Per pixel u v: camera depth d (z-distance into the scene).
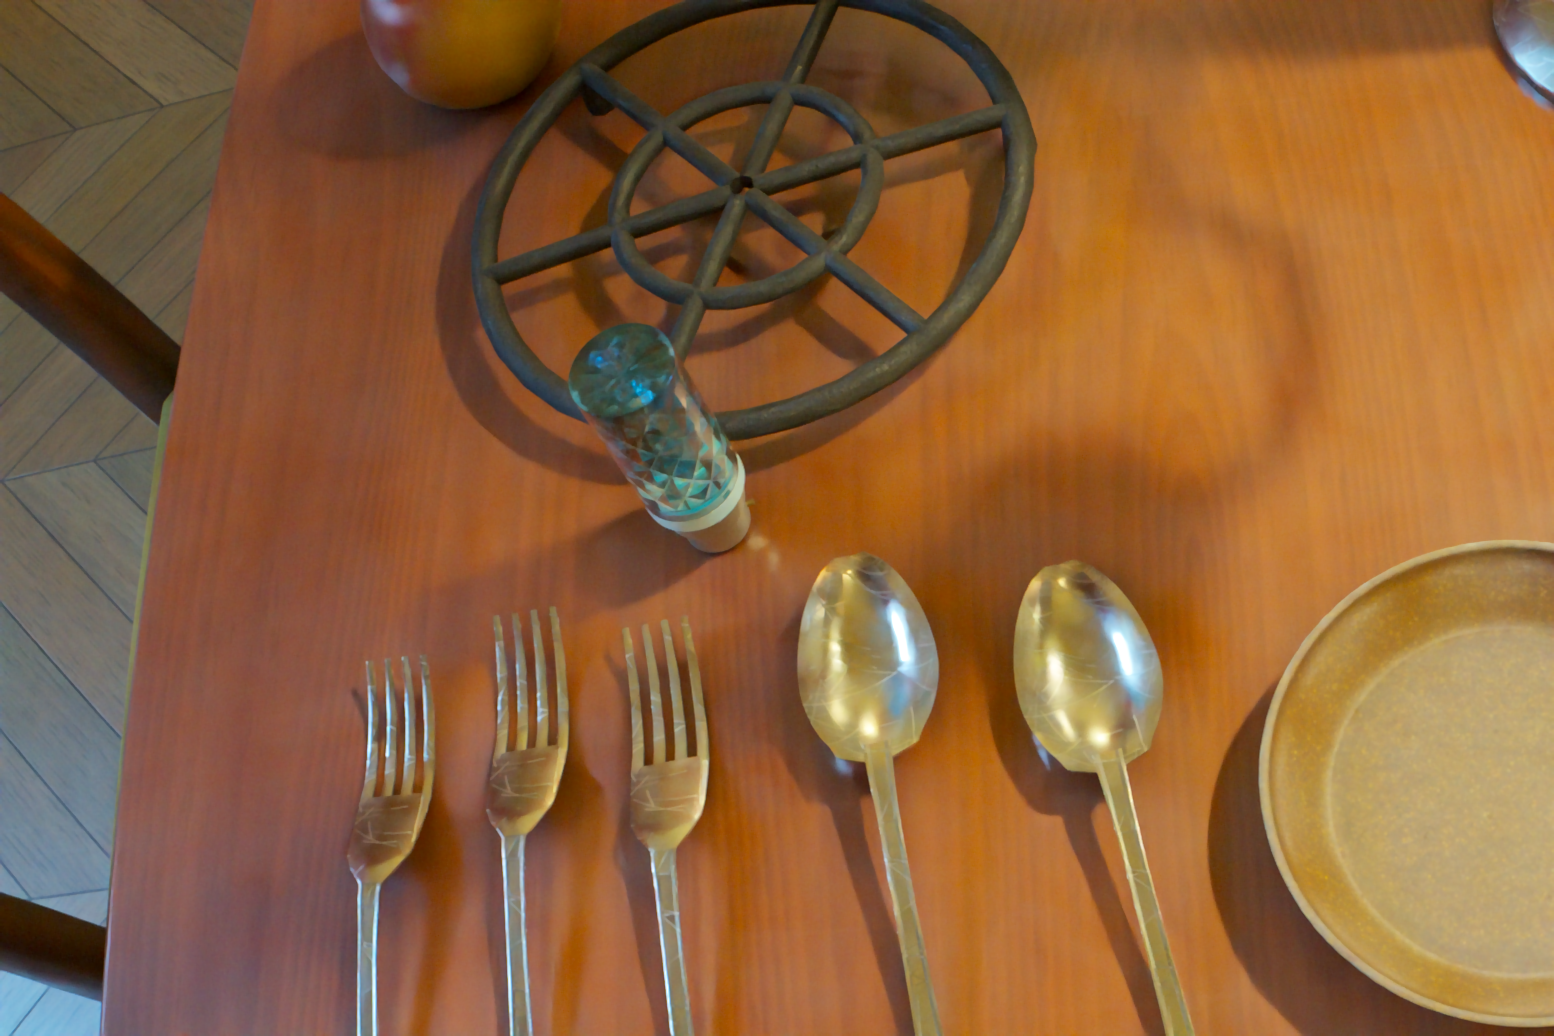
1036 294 0.585
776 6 0.600
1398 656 0.545
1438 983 0.516
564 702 0.556
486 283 0.569
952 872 0.541
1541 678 0.543
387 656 0.564
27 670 1.401
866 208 0.569
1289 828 0.523
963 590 0.561
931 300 0.586
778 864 0.543
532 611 0.553
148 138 1.528
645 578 0.566
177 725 0.562
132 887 0.550
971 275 0.561
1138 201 0.592
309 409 0.588
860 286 0.562
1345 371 0.574
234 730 0.561
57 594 1.416
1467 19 0.607
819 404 0.553
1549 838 0.532
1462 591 0.540
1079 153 0.598
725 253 0.569
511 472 0.578
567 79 0.587
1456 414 0.570
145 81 1.546
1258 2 0.611
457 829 0.550
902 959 0.536
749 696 0.556
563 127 0.610
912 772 0.548
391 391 0.587
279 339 0.595
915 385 0.578
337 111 0.619
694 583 0.565
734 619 0.562
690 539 0.560
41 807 1.371
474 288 0.569
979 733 0.550
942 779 0.548
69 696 1.393
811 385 0.580
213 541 0.577
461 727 0.557
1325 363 0.575
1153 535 0.563
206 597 0.573
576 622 0.564
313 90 0.622
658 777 0.546
